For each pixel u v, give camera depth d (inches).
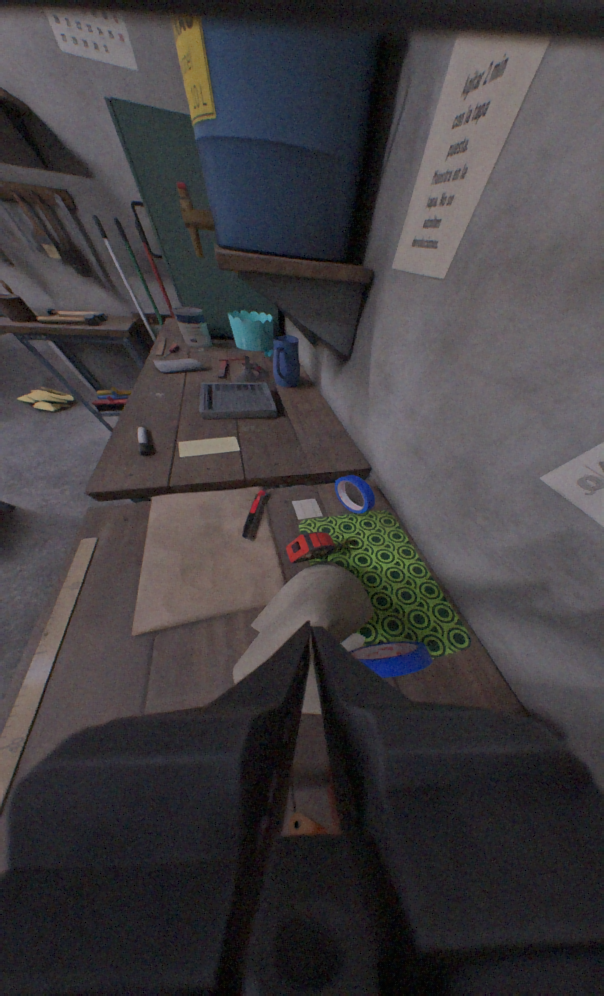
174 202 27.27
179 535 14.77
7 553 44.02
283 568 14.26
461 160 8.50
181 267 32.14
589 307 6.27
